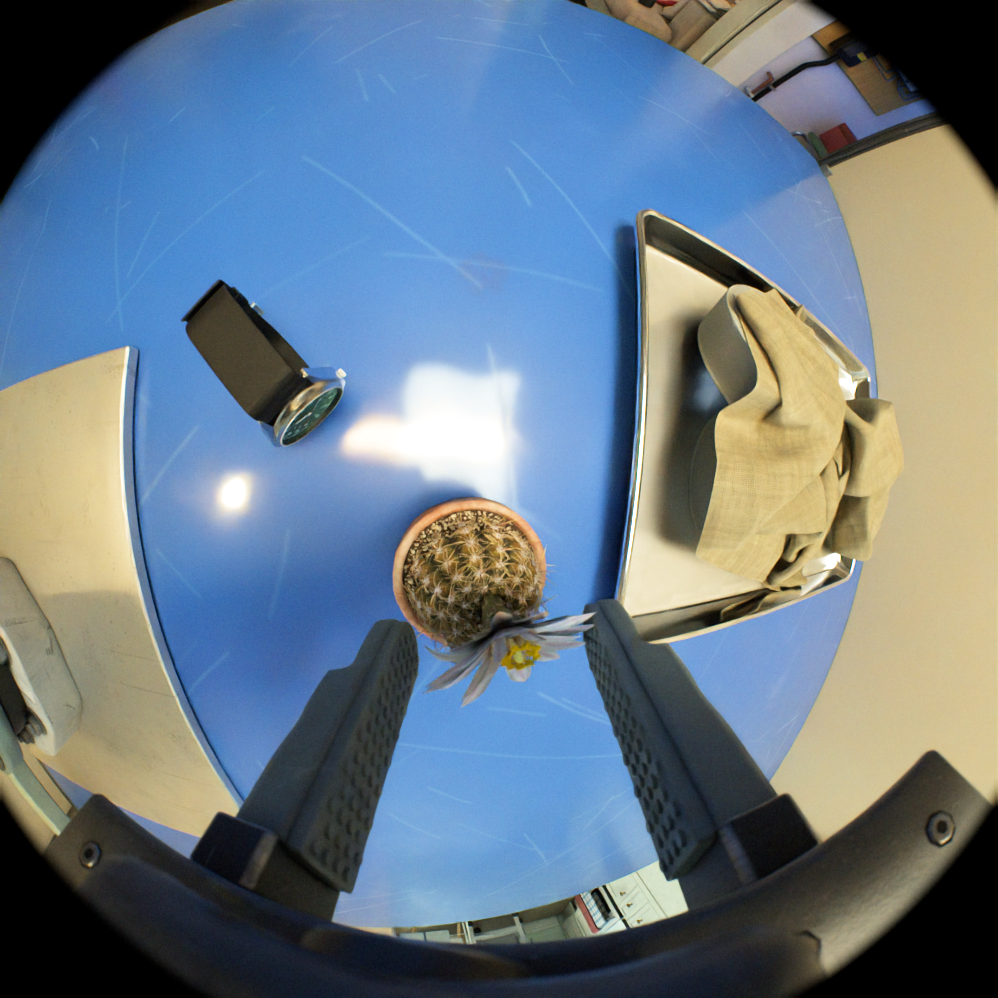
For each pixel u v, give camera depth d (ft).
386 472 0.523
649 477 0.647
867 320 0.960
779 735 1.174
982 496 0.463
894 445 0.511
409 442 0.525
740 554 0.606
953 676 0.463
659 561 0.685
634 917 2.989
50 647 0.269
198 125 0.260
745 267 0.570
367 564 0.534
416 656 0.313
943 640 0.584
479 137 0.457
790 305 0.646
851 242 0.898
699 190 0.601
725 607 0.732
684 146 0.572
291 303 0.439
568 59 0.443
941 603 0.643
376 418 0.507
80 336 0.295
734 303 0.500
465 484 0.558
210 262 0.377
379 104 0.385
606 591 0.661
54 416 0.274
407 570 0.392
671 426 0.647
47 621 0.285
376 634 0.274
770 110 1.504
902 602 0.874
